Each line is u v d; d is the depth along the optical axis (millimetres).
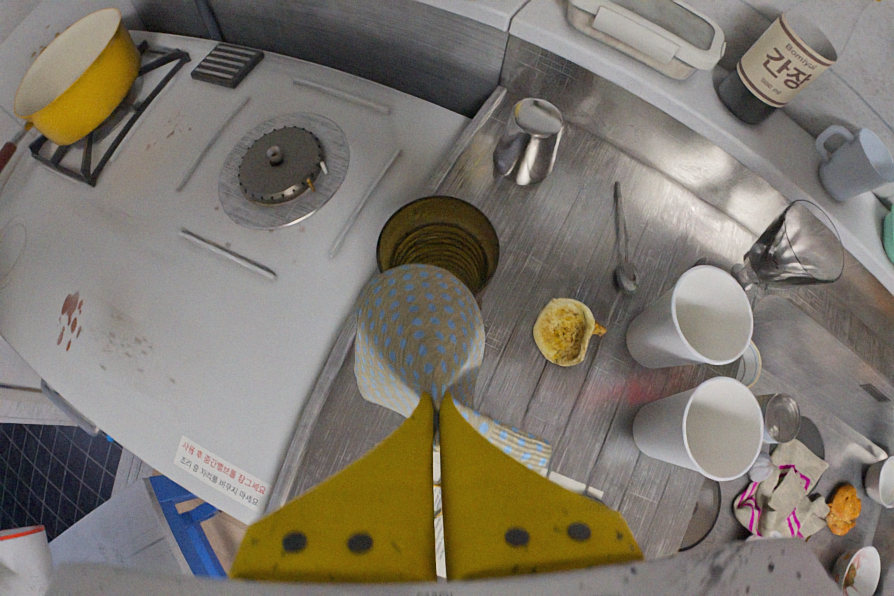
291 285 339
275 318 333
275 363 330
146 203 293
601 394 389
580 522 75
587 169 409
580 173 406
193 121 310
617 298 401
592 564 70
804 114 359
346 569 57
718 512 625
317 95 355
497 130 386
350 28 337
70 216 255
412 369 127
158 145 296
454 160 365
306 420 311
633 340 381
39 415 431
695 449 374
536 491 84
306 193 347
